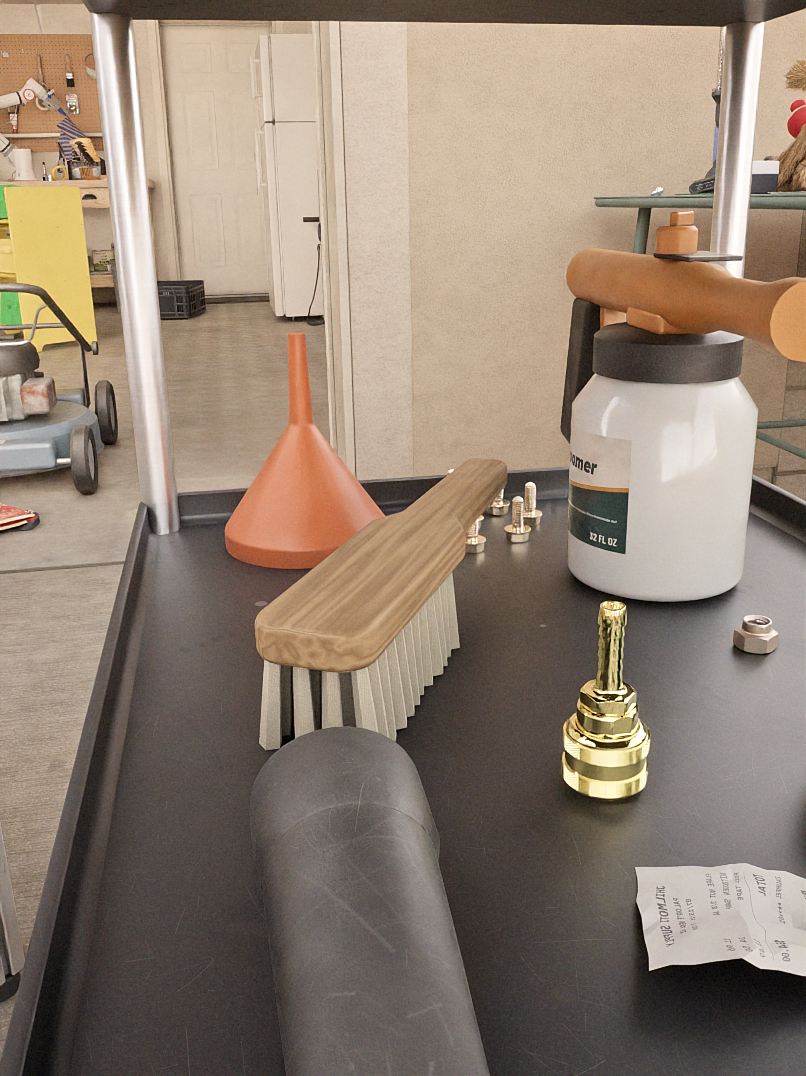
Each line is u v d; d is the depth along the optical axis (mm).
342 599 411
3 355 2629
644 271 546
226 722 440
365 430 2107
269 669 405
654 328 533
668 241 527
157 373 661
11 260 5090
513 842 354
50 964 277
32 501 2549
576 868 340
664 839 354
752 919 301
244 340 5460
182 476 2755
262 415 3524
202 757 413
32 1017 254
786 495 680
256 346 5222
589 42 1951
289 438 641
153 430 669
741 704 447
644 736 375
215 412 3591
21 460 2522
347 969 242
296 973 246
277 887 272
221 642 520
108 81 600
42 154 7371
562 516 715
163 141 7481
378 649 393
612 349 537
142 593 584
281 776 302
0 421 2696
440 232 2013
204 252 7942
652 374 525
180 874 340
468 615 548
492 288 2068
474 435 2162
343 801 284
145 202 629
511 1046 269
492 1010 281
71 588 1963
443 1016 235
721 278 477
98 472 2814
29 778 1311
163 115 7439
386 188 1961
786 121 2072
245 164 7796
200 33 7451
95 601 1896
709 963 296
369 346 2053
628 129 2018
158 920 319
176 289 6446
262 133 5912
